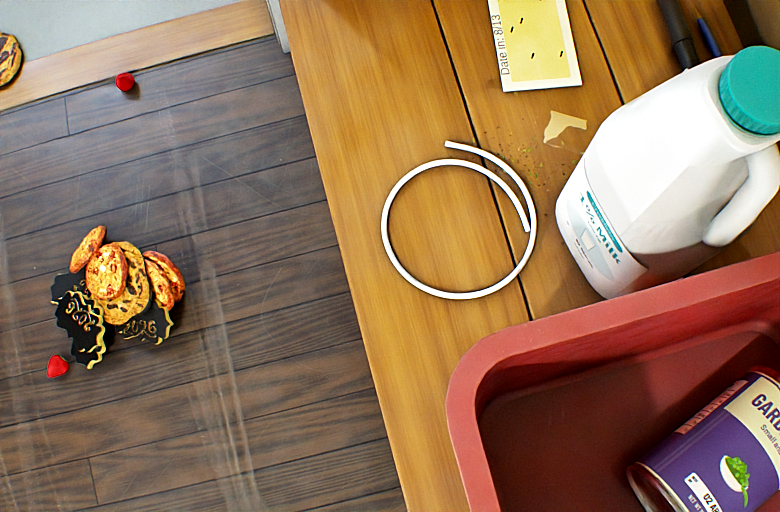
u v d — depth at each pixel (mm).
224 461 1316
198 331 1369
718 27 638
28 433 1328
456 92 625
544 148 613
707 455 484
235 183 1432
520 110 621
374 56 633
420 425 565
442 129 618
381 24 640
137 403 1340
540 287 587
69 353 1362
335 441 1322
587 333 428
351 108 623
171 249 1404
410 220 601
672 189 415
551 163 610
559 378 564
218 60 1491
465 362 425
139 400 1341
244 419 1332
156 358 1358
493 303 585
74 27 1516
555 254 593
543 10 638
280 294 1383
